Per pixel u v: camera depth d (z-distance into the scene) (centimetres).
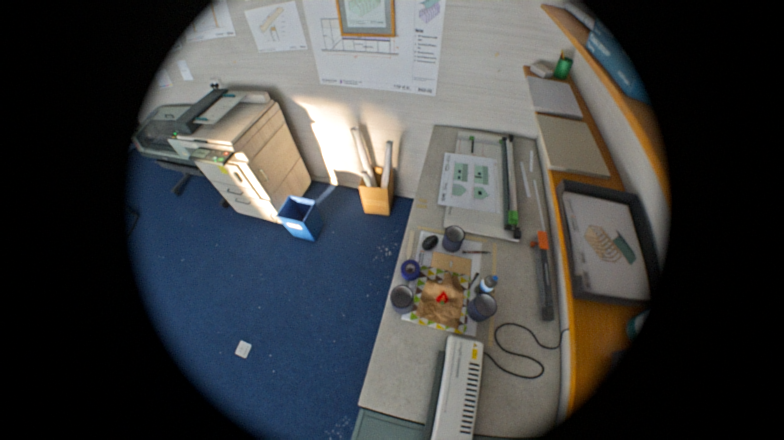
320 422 135.3
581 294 46.1
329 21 132.0
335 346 164.8
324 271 199.9
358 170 234.0
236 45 155.5
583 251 54.5
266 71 169.0
